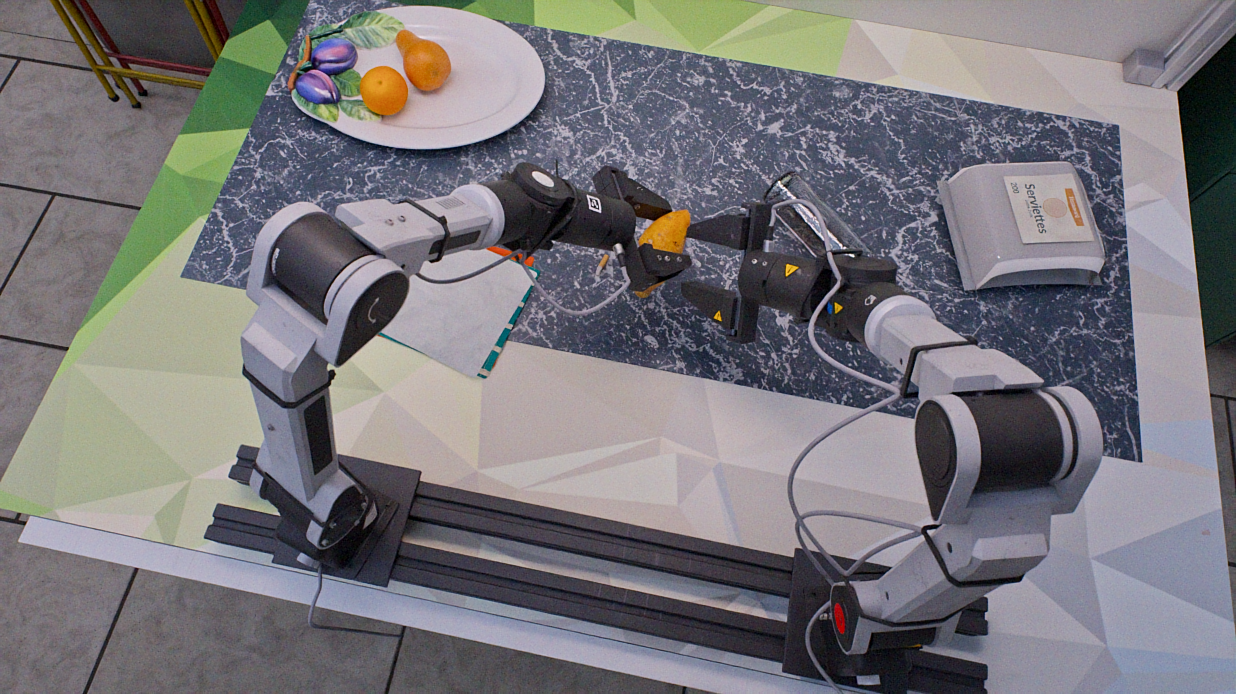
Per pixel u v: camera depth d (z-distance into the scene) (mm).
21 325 1912
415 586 874
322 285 529
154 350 977
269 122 1113
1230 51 1358
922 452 513
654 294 1019
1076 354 999
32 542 886
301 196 1066
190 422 942
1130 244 1067
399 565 844
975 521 494
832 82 1163
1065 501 495
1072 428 474
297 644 1642
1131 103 1163
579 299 1014
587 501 915
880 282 682
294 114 1120
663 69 1166
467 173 1087
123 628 1648
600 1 1220
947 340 572
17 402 1835
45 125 2145
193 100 2189
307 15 1193
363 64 1145
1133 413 969
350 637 1650
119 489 909
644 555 853
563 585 839
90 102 2179
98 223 2028
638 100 1143
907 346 582
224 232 1042
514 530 860
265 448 706
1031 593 885
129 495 906
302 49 1128
